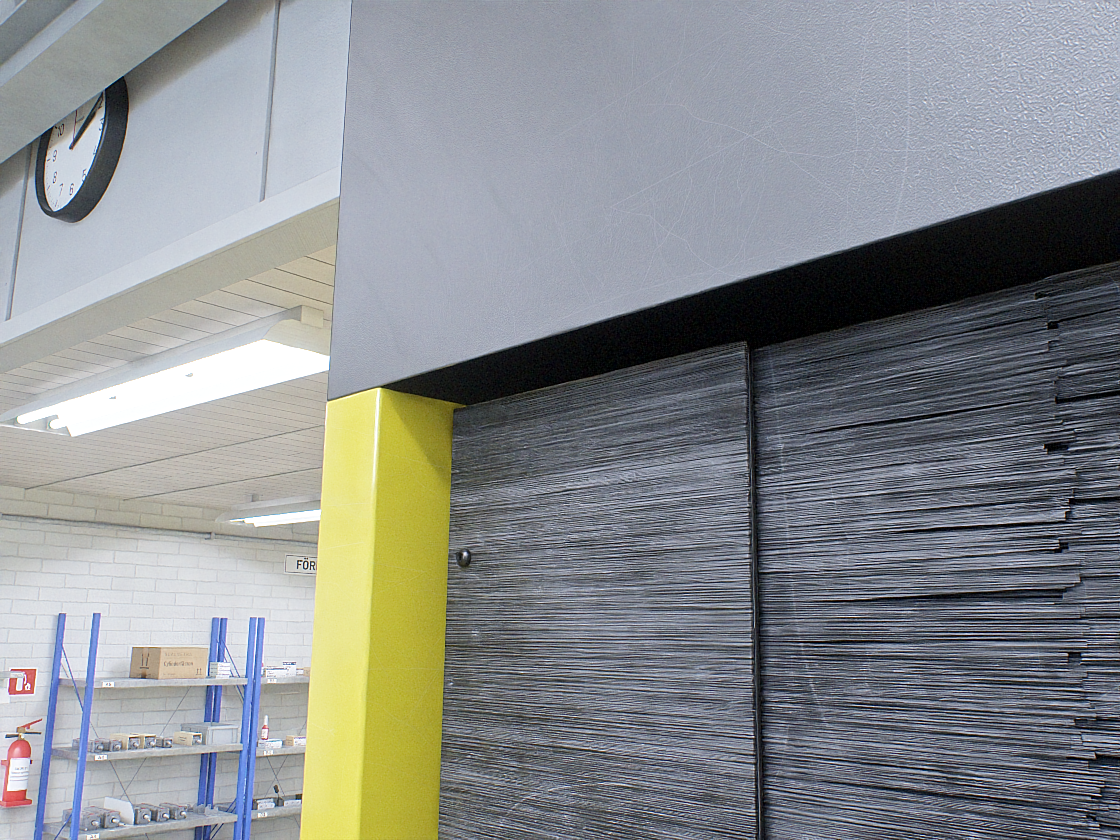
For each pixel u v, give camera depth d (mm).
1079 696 277
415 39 488
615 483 405
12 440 4247
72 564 5784
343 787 438
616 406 411
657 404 395
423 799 451
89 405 3351
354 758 435
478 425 474
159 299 2364
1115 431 283
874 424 340
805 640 342
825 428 349
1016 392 302
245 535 6607
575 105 395
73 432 3532
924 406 323
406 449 471
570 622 411
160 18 2119
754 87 331
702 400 380
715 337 720
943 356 321
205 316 2553
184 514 6317
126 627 5965
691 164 346
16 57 2588
